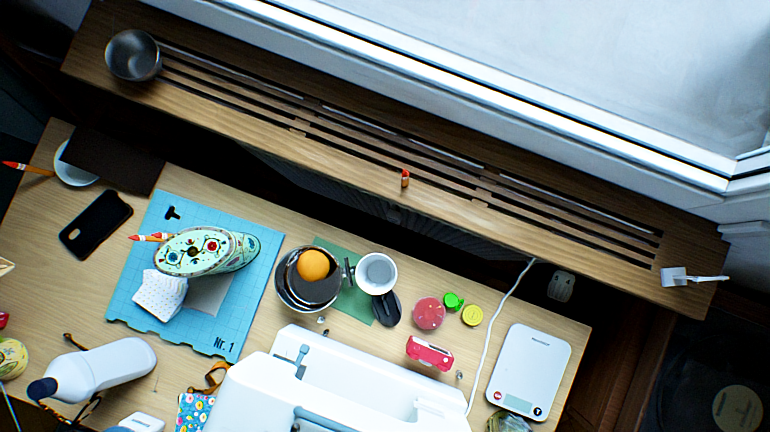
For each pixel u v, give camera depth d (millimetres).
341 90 647
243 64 649
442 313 754
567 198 662
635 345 805
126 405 772
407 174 552
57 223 792
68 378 585
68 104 961
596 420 813
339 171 640
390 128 657
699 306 631
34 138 1046
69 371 592
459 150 643
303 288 786
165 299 751
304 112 647
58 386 573
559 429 1497
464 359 781
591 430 819
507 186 648
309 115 645
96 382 622
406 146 645
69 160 745
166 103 645
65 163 794
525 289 1527
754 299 953
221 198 797
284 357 695
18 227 791
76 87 1562
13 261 787
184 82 647
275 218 795
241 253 693
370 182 639
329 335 782
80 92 1561
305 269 720
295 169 908
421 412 622
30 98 888
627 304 864
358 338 782
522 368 763
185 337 766
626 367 802
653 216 639
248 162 1549
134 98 645
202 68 655
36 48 1369
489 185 641
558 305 1204
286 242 792
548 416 776
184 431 762
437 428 583
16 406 1489
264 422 487
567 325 786
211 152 1547
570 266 633
